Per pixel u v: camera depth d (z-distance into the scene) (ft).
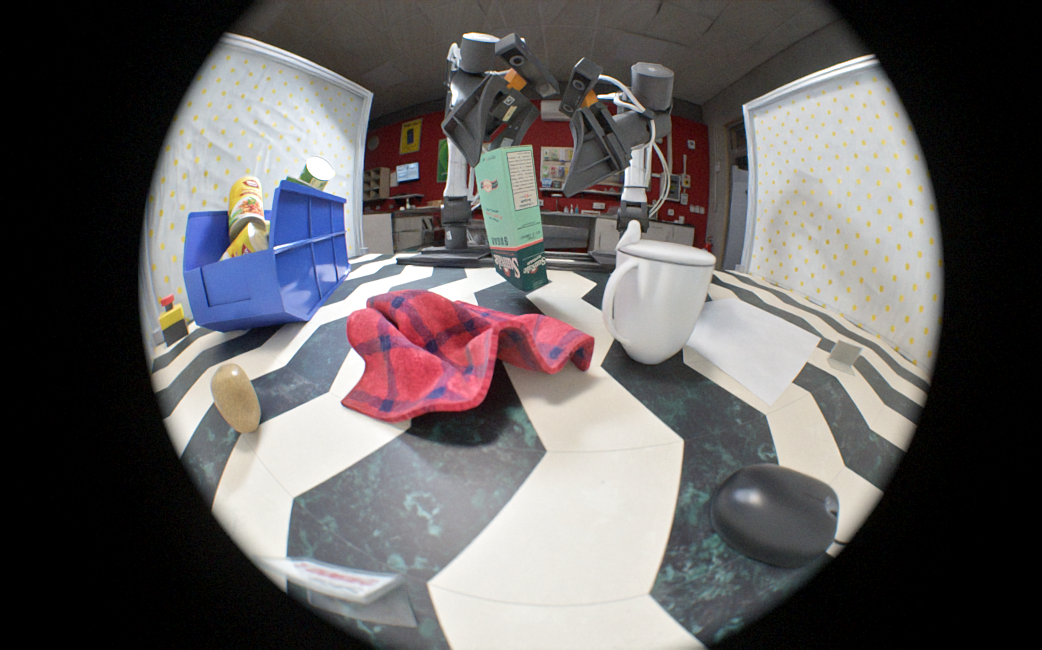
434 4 2.949
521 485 0.273
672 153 9.100
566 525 0.202
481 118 0.714
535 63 0.662
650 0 2.653
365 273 1.488
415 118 9.558
